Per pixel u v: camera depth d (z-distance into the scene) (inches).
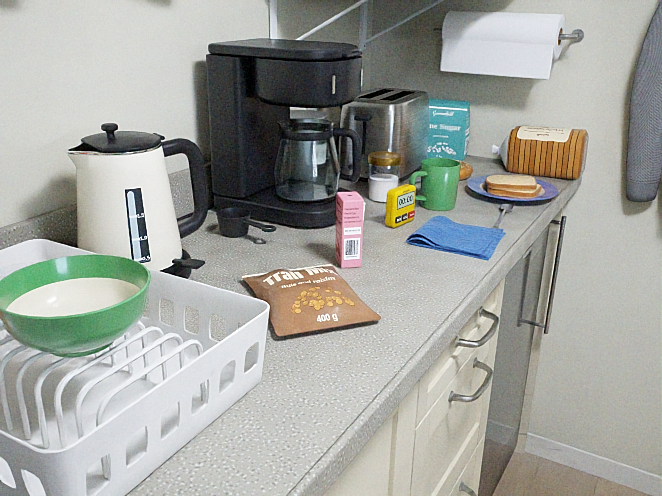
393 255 44.57
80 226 37.61
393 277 41.19
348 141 59.91
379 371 31.08
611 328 70.42
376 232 48.70
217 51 47.24
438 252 45.21
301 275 38.04
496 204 55.53
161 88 47.57
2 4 36.01
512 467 77.62
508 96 68.32
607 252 68.14
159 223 37.91
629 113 61.16
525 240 48.52
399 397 30.85
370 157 54.50
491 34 62.40
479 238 47.00
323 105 45.92
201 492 23.48
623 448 74.00
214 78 48.11
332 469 25.61
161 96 47.73
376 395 29.27
